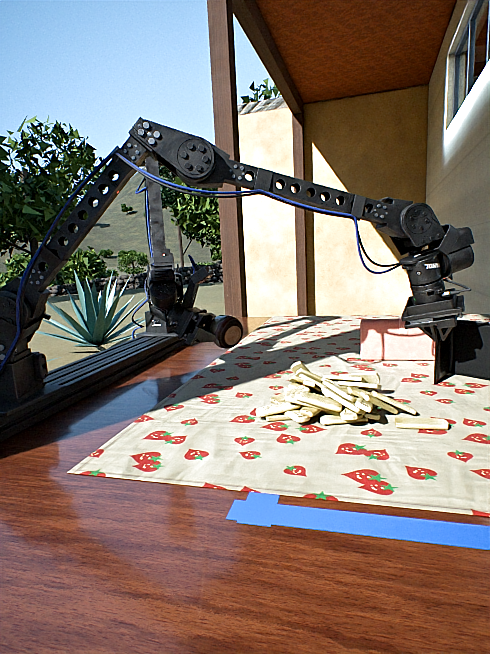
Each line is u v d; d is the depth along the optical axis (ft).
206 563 1.198
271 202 18.785
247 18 10.234
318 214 18.283
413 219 2.345
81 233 2.221
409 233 2.356
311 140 17.810
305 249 18.254
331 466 1.701
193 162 2.145
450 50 11.721
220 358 3.644
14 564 1.233
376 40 12.663
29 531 1.384
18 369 2.261
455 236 2.397
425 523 1.322
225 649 0.931
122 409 2.500
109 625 1.008
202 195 2.046
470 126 9.182
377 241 17.777
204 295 38.339
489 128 7.674
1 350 2.196
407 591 1.064
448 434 1.939
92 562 1.225
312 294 19.004
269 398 2.553
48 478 1.726
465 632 0.943
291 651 0.919
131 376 3.221
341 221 18.056
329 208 2.366
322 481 1.592
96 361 3.222
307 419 2.102
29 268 2.223
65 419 2.383
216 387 2.825
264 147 18.434
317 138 17.725
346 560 1.182
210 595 1.083
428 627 0.960
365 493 1.499
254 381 2.919
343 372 3.029
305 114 17.690
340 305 18.726
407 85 16.253
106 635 0.981
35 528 1.398
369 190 17.502
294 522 1.360
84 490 1.620
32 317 2.268
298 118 17.296
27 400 2.276
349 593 1.067
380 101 16.778
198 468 1.739
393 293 17.973
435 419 2.039
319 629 0.969
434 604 1.021
